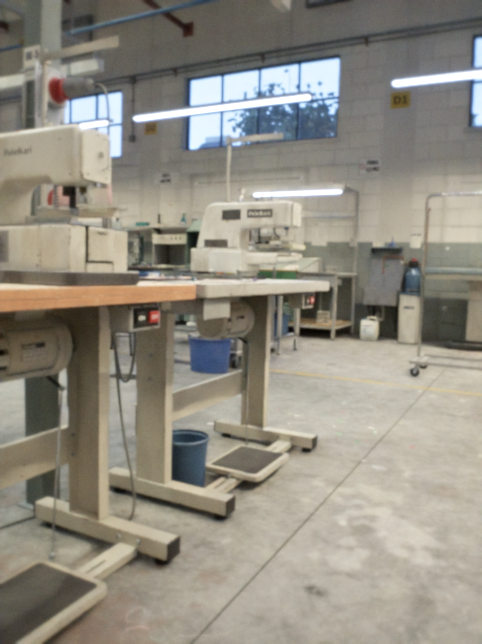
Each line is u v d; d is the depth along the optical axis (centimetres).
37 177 117.9
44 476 178.4
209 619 125.3
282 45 739.5
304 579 143.0
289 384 391.3
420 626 124.3
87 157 111.9
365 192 702.7
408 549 160.0
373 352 560.7
